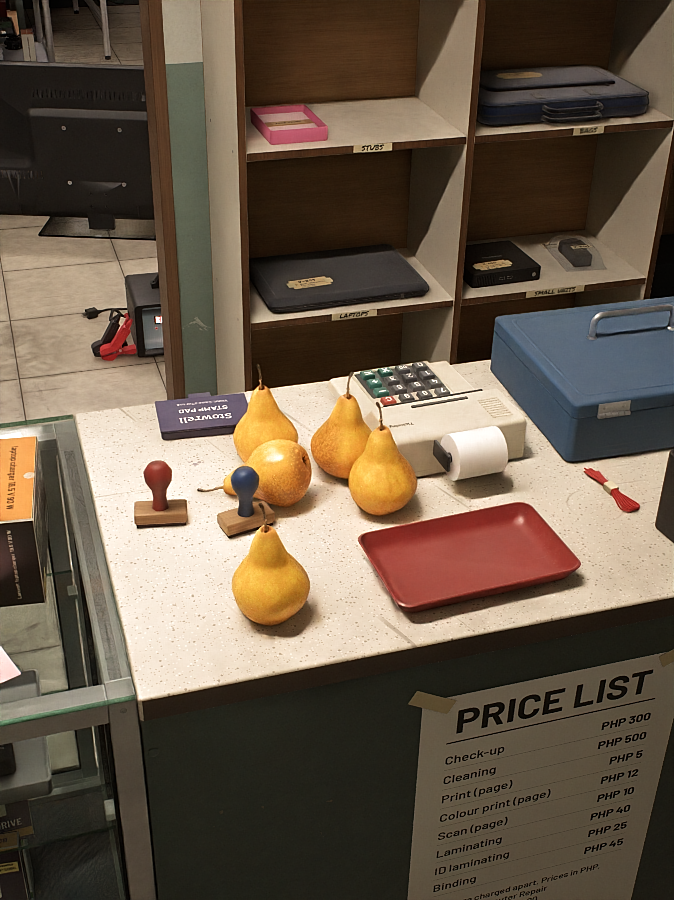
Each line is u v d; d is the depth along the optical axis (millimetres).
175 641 1085
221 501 1280
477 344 3165
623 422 1345
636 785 1325
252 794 1145
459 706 1166
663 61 2620
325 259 2785
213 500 1281
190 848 1160
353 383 1465
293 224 2821
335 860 1237
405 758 1185
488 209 2958
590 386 1349
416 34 2666
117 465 1337
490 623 1115
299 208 2804
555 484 1321
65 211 4321
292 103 2665
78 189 4273
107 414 1433
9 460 1157
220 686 1041
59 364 3480
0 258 4140
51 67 4063
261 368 3004
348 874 1256
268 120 2491
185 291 2842
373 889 1283
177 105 2602
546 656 1167
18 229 4373
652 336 1462
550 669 1179
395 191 2855
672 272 2961
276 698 1087
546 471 1343
